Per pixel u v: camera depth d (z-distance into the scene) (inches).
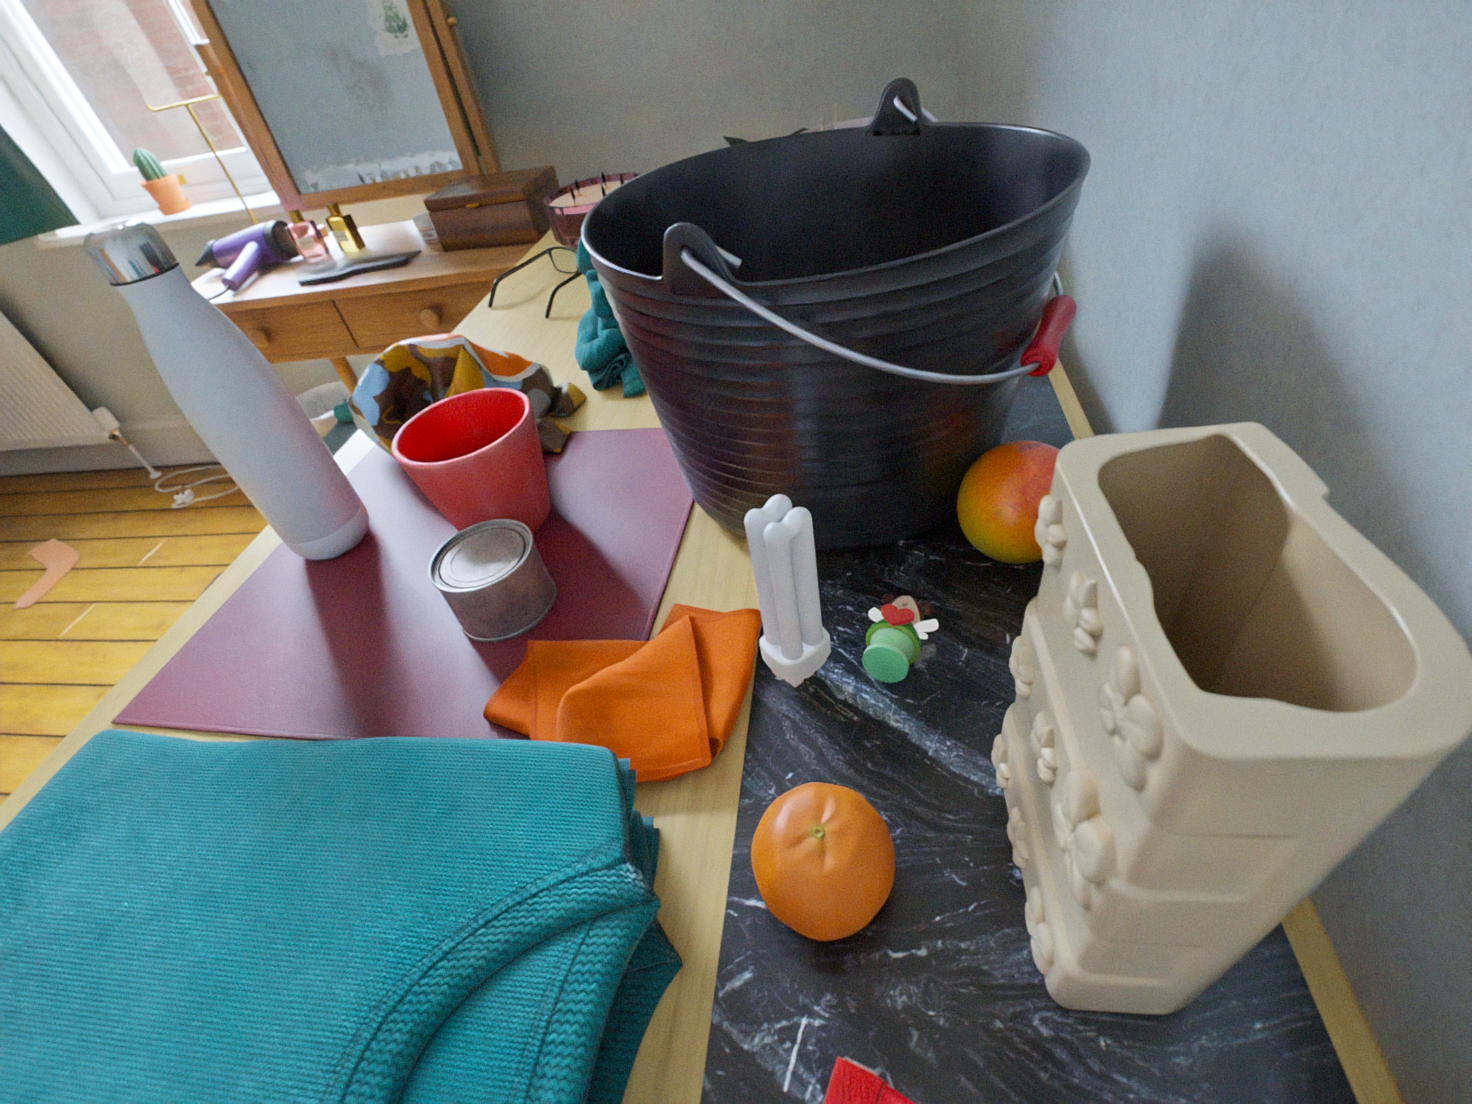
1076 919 9.55
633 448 24.99
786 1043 10.96
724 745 15.23
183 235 76.13
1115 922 8.26
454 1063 9.83
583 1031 9.83
